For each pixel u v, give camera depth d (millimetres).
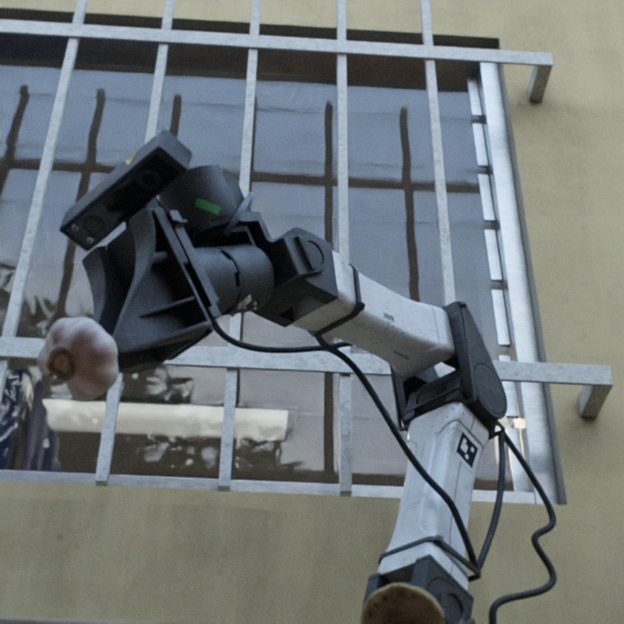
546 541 1180
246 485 1225
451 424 1043
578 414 1283
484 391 1077
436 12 1726
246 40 1548
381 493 1231
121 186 844
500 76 1675
